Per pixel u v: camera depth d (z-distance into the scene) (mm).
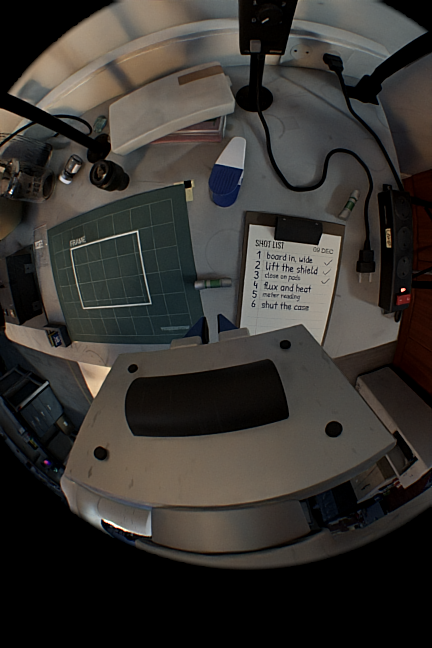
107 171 183
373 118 226
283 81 215
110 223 247
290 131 233
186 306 271
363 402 52
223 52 169
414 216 926
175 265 260
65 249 250
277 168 238
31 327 276
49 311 273
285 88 218
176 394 55
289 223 243
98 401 58
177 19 101
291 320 276
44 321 272
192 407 52
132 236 251
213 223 255
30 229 240
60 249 249
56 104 132
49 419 943
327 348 293
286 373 75
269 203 252
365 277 273
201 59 178
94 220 244
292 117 229
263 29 77
